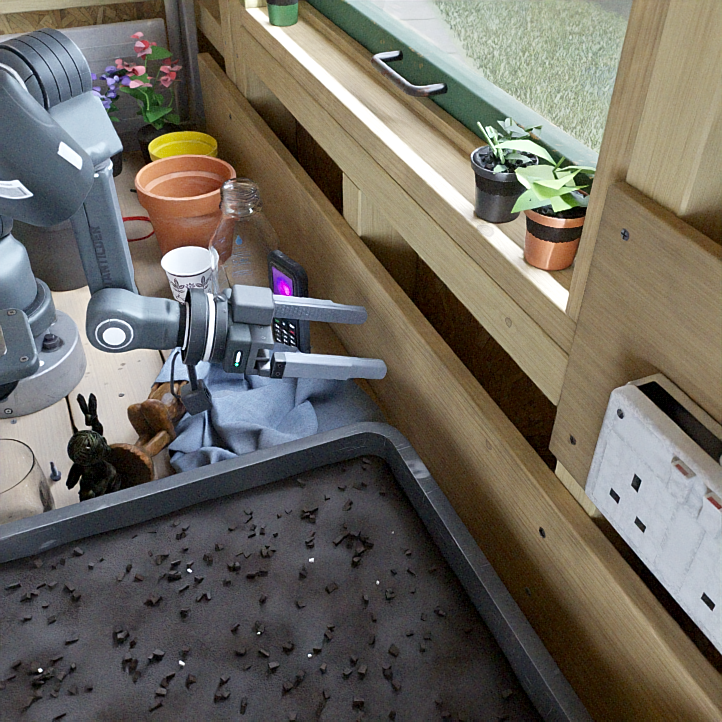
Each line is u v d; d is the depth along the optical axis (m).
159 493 0.629
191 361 0.708
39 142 0.376
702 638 0.609
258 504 0.650
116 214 0.670
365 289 0.834
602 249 0.463
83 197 0.409
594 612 0.559
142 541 0.617
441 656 0.548
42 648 0.549
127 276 0.701
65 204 0.401
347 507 0.644
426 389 0.745
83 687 0.530
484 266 0.629
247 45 1.095
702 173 0.405
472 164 0.616
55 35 0.607
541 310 0.567
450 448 0.726
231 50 1.184
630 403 0.420
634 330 0.454
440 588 0.589
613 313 0.468
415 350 0.746
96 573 0.597
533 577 0.633
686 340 0.417
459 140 0.740
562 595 0.596
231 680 0.533
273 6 0.999
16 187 0.379
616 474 0.446
